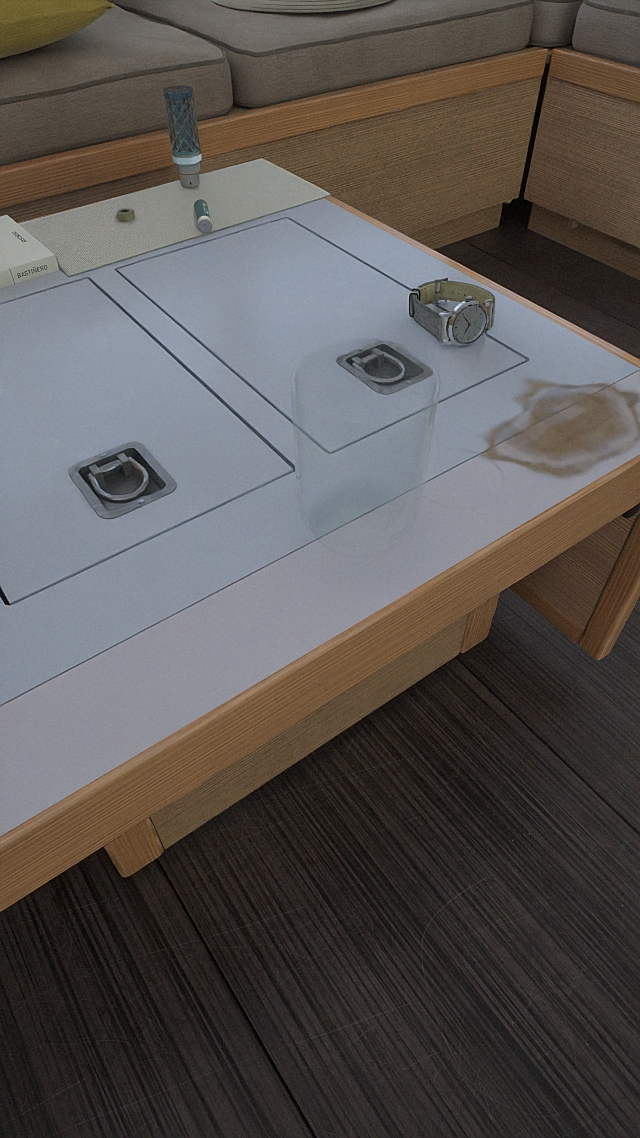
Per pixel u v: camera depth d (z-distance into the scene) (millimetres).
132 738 346
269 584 411
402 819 715
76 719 353
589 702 803
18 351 582
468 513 450
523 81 1379
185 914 656
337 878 677
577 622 779
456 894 666
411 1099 562
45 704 359
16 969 626
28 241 686
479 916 653
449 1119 554
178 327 605
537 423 511
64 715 355
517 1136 546
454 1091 566
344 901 663
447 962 628
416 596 408
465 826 709
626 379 549
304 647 382
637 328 1345
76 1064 579
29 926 650
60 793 327
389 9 1199
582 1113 555
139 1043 589
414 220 1432
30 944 639
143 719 353
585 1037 589
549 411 522
